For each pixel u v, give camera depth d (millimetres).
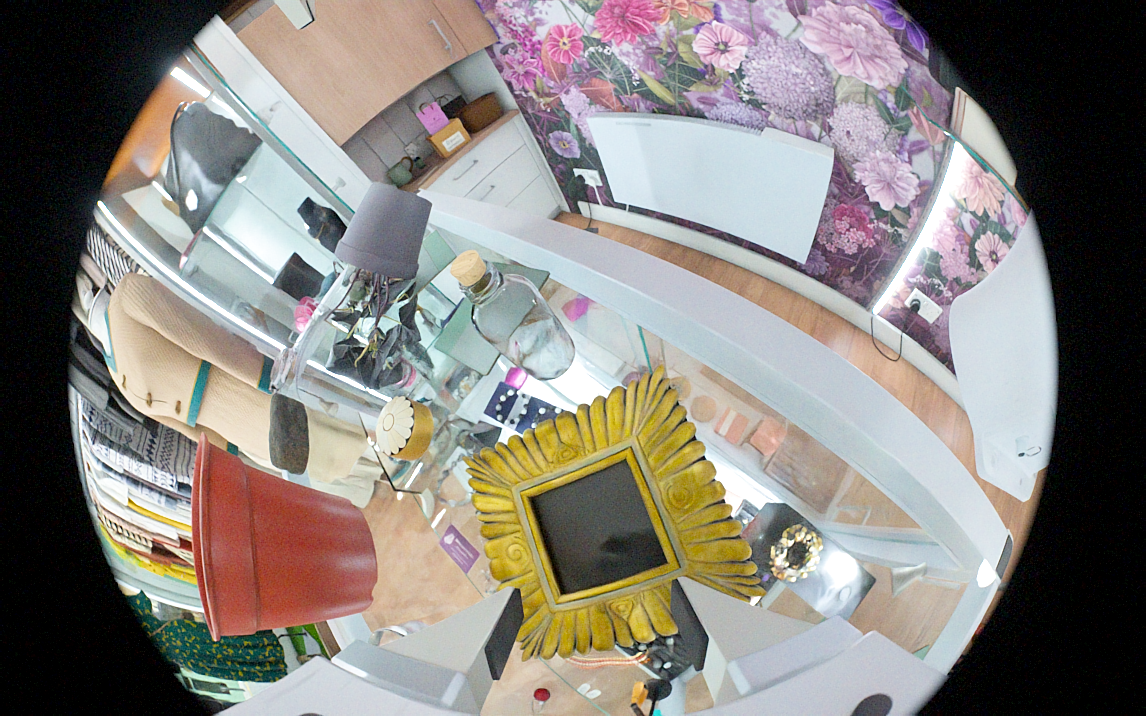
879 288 638
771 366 152
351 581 158
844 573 183
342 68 427
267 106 325
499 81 933
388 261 223
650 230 1354
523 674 768
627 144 876
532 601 132
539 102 974
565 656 112
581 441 162
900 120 193
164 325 206
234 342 402
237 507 96
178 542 347
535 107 1013
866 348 791
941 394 543
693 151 737
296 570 117
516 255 327
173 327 232
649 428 151
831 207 597
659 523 130
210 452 99
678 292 194
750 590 97
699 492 128
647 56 556
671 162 835
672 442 143
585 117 943
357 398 778
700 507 125
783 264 953
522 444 172
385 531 1255
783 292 1021
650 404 156
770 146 539
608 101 811
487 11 550
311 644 924
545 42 649
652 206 1100
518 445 172
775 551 224
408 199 214
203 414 354
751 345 161
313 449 627
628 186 1079
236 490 103
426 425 218
